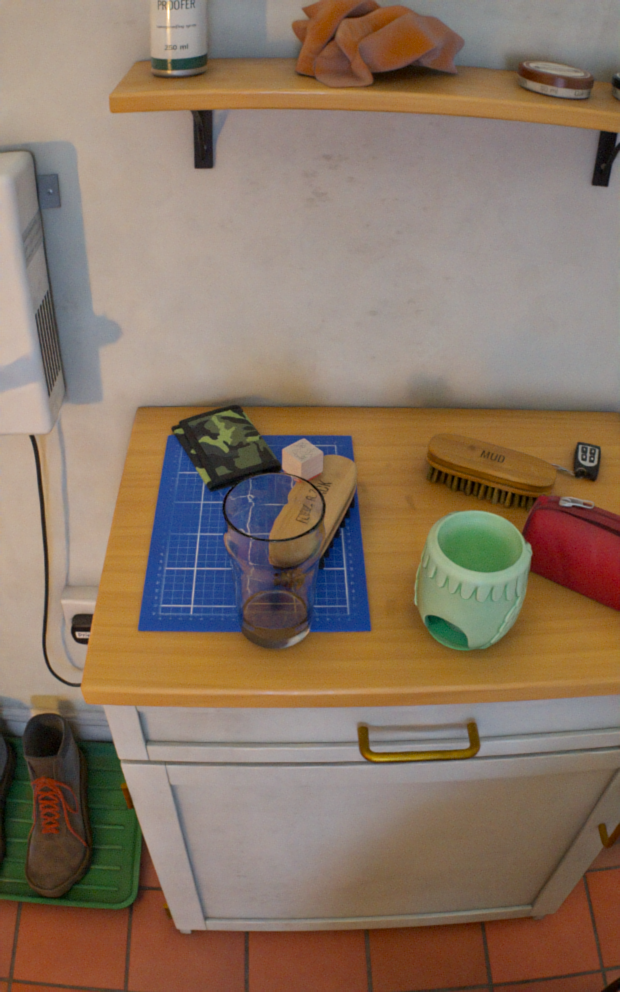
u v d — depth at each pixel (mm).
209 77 710
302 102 685
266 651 777
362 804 941
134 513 910
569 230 925
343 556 870
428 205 903
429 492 955
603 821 1006
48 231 898
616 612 825
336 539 888
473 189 891
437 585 734
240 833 982
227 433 994
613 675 764
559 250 942
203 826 968
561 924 1295
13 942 1223
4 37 744
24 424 957
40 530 1197
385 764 870
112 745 1525
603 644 793
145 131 830
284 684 749
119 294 958
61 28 745
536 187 890
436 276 962
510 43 779
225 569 849
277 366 1035
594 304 991
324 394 1066
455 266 954
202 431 998
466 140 853
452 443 954
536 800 963
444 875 1101
